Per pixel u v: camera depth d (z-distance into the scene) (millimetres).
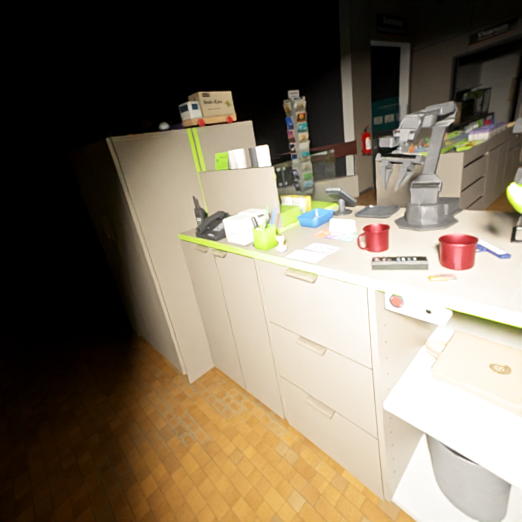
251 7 6164
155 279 1664
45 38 7114
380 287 846
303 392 1329
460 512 1123
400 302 835
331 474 1312
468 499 1070
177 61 8469
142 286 1860
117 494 1402
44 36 7101
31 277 4504
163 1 7289
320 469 1336
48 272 4597
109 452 1595
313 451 1409
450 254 817
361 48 5261
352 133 5518
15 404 2066
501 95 9491
